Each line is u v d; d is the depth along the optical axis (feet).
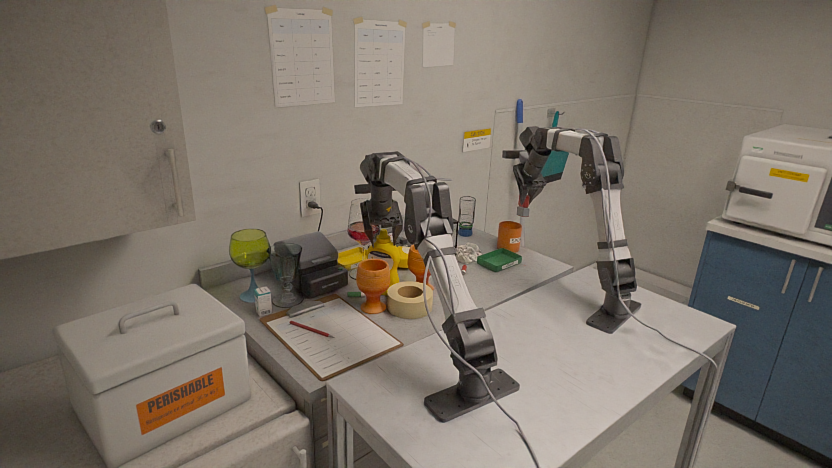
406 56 5.699
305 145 5.184
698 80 8.646
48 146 3.050
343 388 3.461
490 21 6.408
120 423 3.046
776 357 6.945
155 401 3.164
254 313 4.475
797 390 6.829
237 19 4.393
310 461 3.683
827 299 6.361
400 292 4.692
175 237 4.590
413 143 6.153
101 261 4.249
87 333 3.265
